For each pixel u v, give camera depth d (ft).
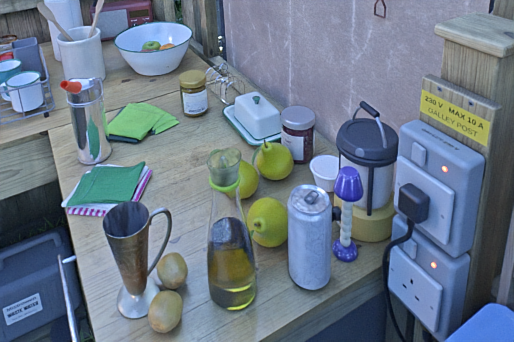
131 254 2.009
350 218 2.294
